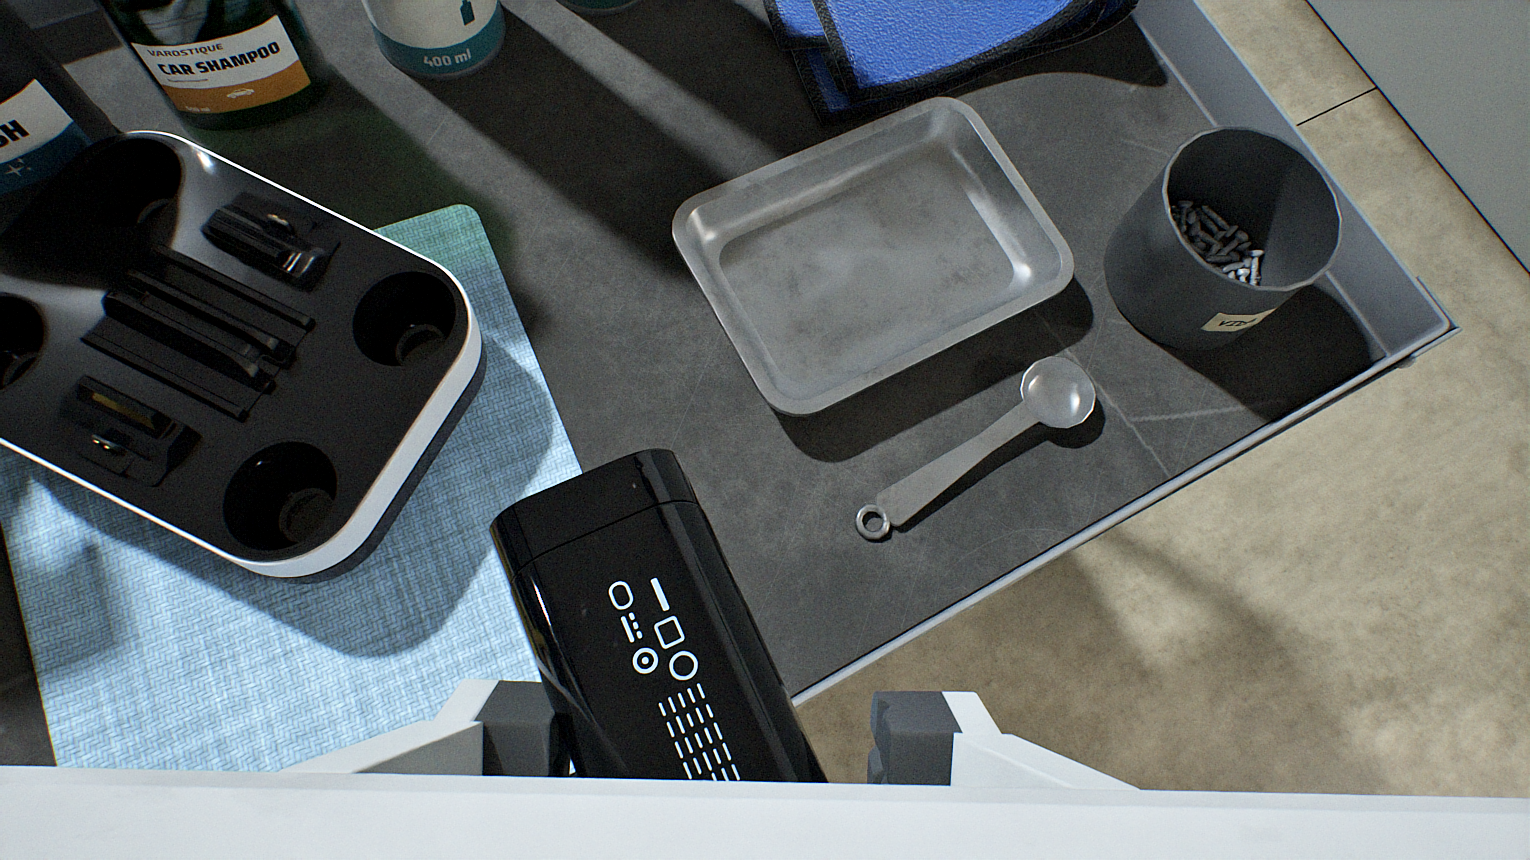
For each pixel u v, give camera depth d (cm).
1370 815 9.3
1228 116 55.0
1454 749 137.7
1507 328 162.2
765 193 49.2
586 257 48.6
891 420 47.7
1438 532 148.5
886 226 50.8
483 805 8.7
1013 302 47.8
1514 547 149.1
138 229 41.1
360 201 48.2
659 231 49.6
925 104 51.0
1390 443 152.5
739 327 45.7
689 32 53.8
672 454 14.4
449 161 49.5
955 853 8.4
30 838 7.9
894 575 45.2
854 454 46.9
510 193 49.3
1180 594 140.5
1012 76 55.4
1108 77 56.2
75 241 40.6
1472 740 138.5
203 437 38.6
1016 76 55.4
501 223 48.7
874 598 44.8
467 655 41.7
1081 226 52.6
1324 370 51.5
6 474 41.9
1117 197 53.5
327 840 8.1
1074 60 56.3
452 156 49.6
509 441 45.0
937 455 47.4
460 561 43.0
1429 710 139.2
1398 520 148.4
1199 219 52.8
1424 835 9.0
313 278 41.3
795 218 50.3
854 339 48.5
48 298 39.7
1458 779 136.4
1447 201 169.4
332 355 40.3
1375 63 173.4
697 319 48.3
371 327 42.4
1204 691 136.3
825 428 47.2
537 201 49.3
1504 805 9.8
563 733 12.9
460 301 41.8
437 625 42.0
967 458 46.7
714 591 13.3
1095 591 139.1
